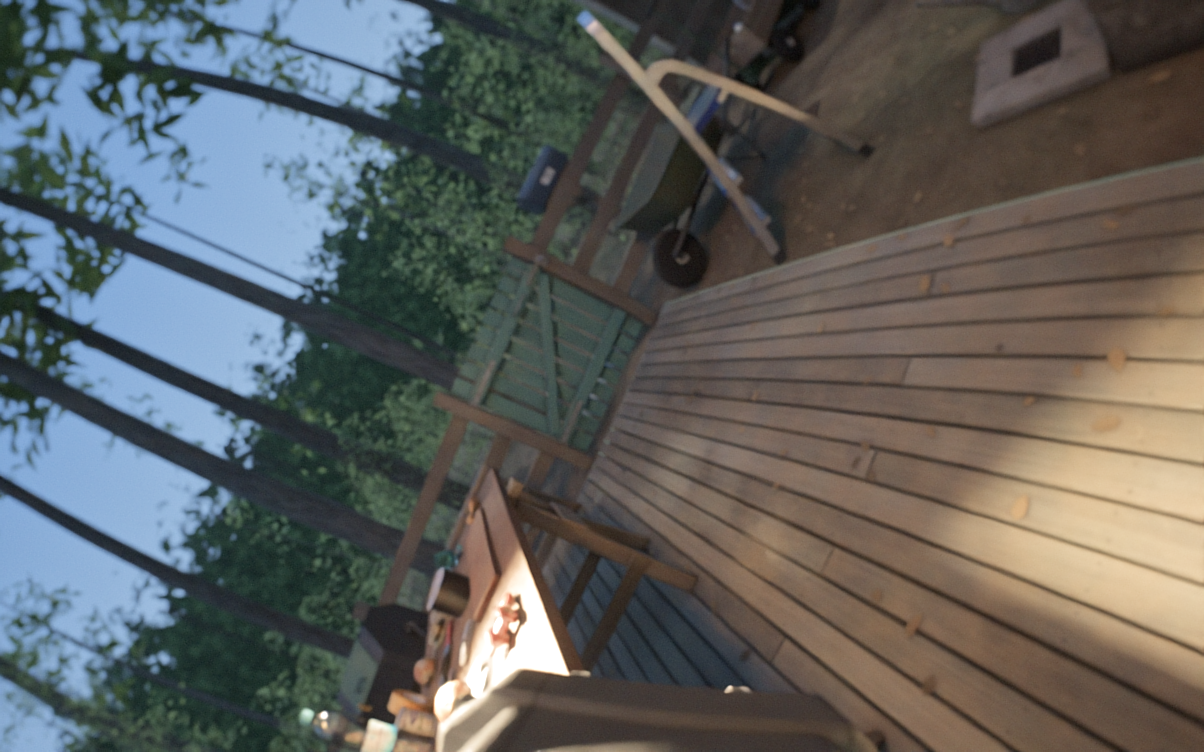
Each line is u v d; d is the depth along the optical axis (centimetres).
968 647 59.4
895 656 72.7
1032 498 57.2
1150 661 30.9
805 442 122.9
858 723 73.3
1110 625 38.2
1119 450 44.3
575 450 286.6
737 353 176.9
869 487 95.6
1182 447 33.7
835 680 83.4
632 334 282.9
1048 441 56.8
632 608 177.7
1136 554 37.5
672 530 174.4
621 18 343.1
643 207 209.8
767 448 138.8
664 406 224.6
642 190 248.6
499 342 265.5
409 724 98.4
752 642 112.0
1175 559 31.7
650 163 246.9
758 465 140.1
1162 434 37.1
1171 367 36.6
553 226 267.2
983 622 58.6
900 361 97.3
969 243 82.4
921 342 92.1
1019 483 60.4
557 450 284.4
